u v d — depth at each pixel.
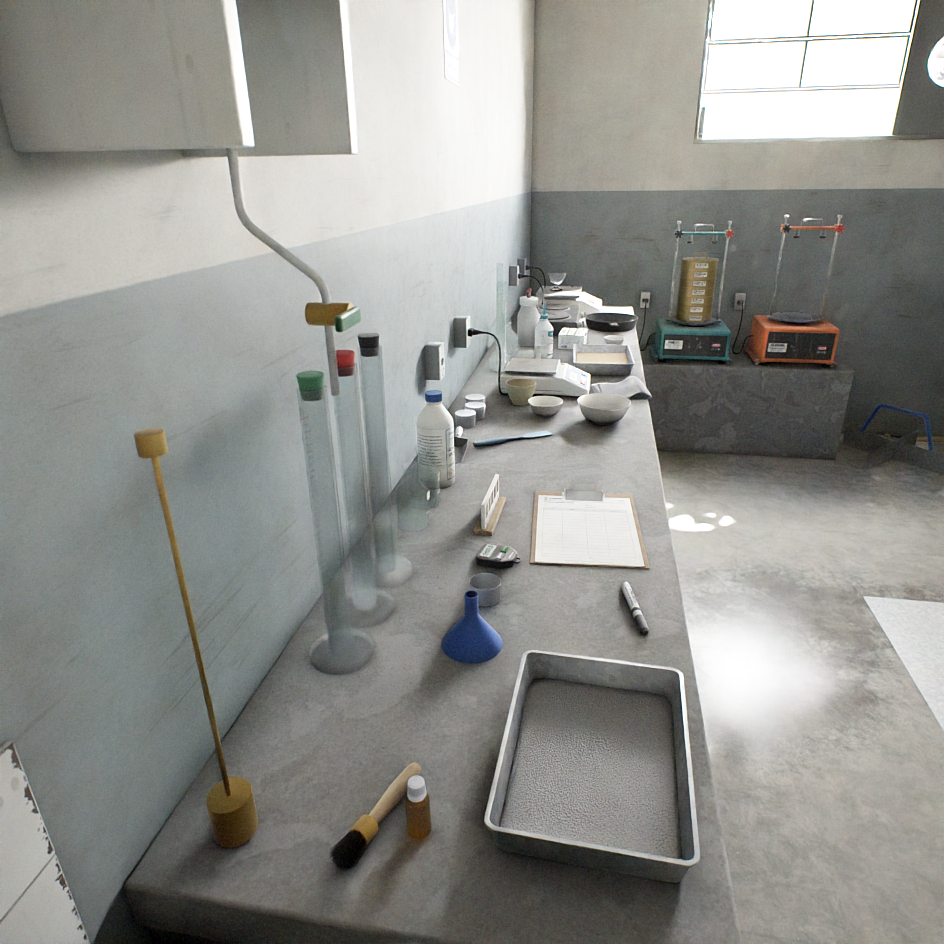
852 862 1.698
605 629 1.126
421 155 1.717
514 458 1.808
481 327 2.741
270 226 0.966
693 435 4.147
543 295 3.474
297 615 1.139
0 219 0.535
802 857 1.712
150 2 0.481
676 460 4.081
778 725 2.121
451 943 0.670
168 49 0.491
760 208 4.034
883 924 1.558
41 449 0.589
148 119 0.514
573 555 1.335
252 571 0.976
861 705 2.196
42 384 0.585
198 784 0.847
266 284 0.965
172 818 0.803
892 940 1.525
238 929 0.722
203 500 0.841
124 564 0.704
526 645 1.090
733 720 2.142
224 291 0.859
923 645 2.464
